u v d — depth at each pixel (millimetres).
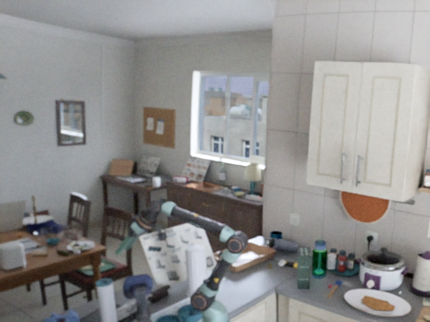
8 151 3810
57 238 2532
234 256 1216
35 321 2702
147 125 5071
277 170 2670
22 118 3875
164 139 4947
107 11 3154
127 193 5313
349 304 1963
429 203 2261
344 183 2087
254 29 3943
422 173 2222
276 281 2128
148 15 3306
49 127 4147
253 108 4368
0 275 2003
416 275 2146
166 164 5016
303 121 2526
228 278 2085
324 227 2581
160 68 4821
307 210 2616
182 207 4393
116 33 4318
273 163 2676
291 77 2515
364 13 2244
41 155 4114
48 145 4169
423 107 2042
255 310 1920
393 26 2186
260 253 2485
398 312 1894
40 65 3950
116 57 4775
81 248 2450
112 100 4847
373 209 2344
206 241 2165
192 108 4659
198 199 4248
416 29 2135
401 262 2158
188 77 4612
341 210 2508
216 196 4115
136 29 4034
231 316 1746
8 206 2503
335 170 2098
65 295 2775
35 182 4098
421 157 2152
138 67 5022
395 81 1888
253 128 4409
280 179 2671
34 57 3884
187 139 4765
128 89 5044
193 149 4795
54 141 4225
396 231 2373
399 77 1874
